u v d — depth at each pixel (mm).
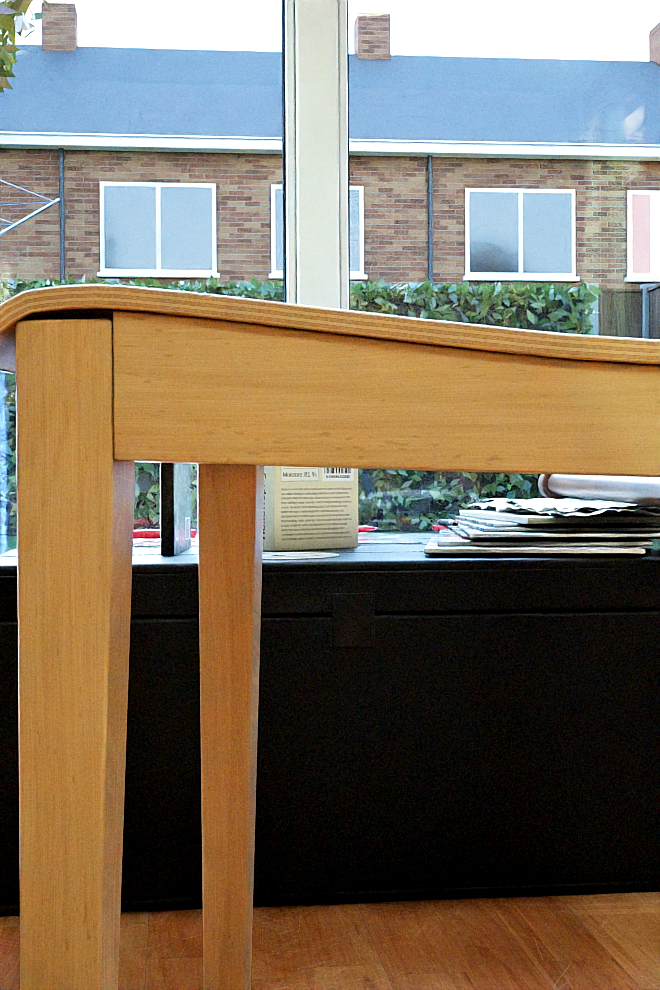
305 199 2010
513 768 1347
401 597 1333
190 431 570
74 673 575
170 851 1313
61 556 574
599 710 1355
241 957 964
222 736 958
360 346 562
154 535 1777
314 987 1116
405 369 561
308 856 1327
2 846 1296
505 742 1346
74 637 574
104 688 574
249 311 564
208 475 951
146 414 571
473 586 1341
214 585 954
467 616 1341
